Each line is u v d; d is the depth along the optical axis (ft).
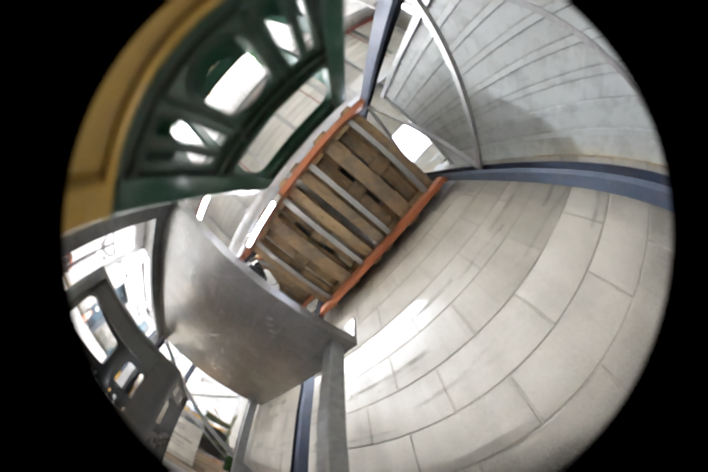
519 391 0.818
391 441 1.258
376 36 1.530
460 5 0.808
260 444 2.260
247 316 1.165
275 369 1.375
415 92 4.100
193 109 0.227
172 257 0.948
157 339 0.977
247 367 1.357
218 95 7.246
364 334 3.771
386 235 5.777
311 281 5.537
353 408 2.196
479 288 2.249
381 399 2.042
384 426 1.552
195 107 0.238
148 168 0.193
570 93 0.771
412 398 1.722
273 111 0.580
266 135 13.867
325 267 5.495
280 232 5.050
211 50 0.213
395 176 5.380
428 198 4.895
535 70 1.039
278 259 5.155
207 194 0.542
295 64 0.432
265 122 0.589
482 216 3.149
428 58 2.565
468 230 3.290
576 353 0.538
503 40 0.990
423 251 4.223
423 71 3.090
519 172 2.072
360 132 4.459
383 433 1.445
